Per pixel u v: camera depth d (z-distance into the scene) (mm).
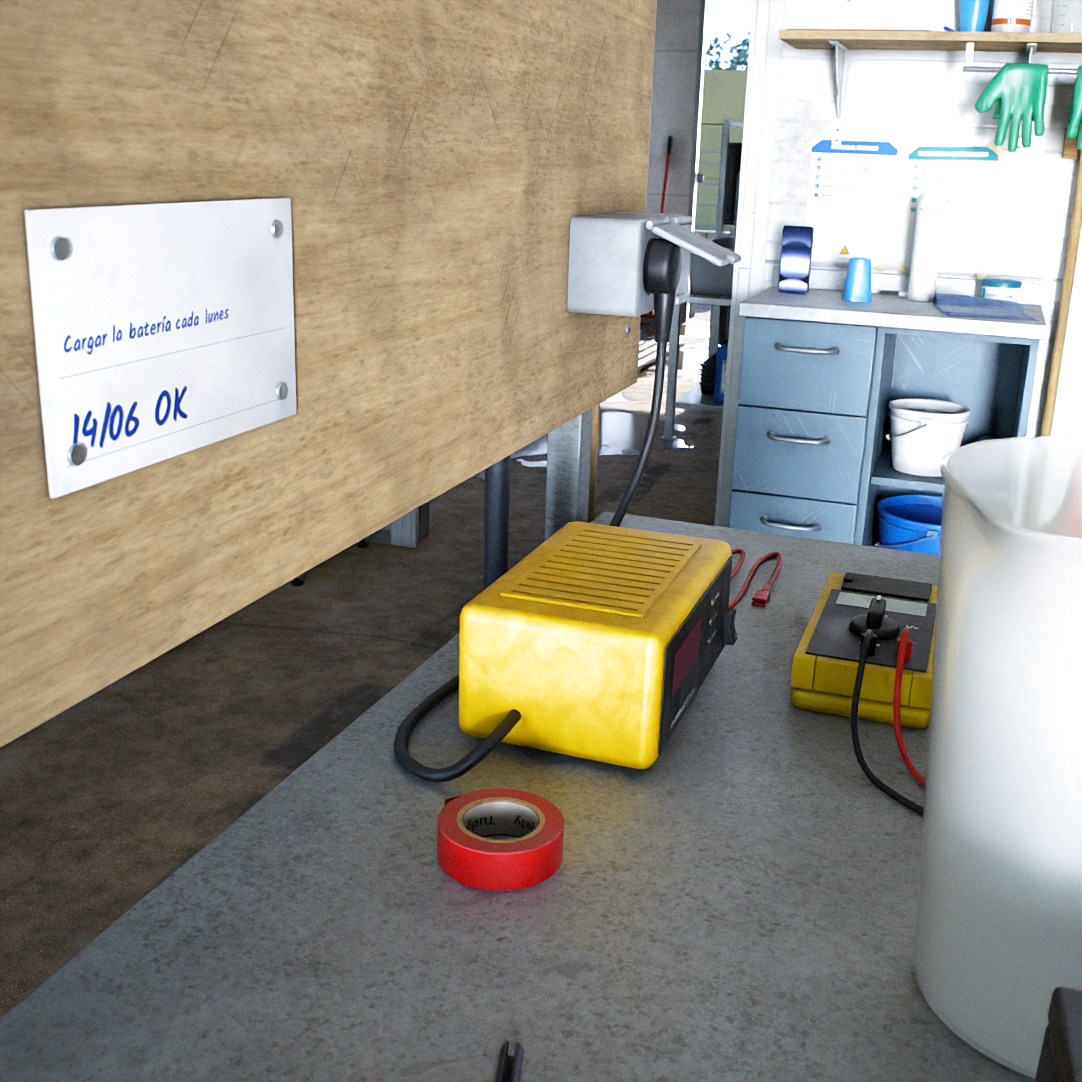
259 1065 419
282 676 2808
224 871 533
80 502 404
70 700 412
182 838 2135
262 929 494
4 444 368
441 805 594
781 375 2794
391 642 3023
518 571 686
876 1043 439
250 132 466
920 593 800
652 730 614
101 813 2205
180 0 416
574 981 469
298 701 2684
